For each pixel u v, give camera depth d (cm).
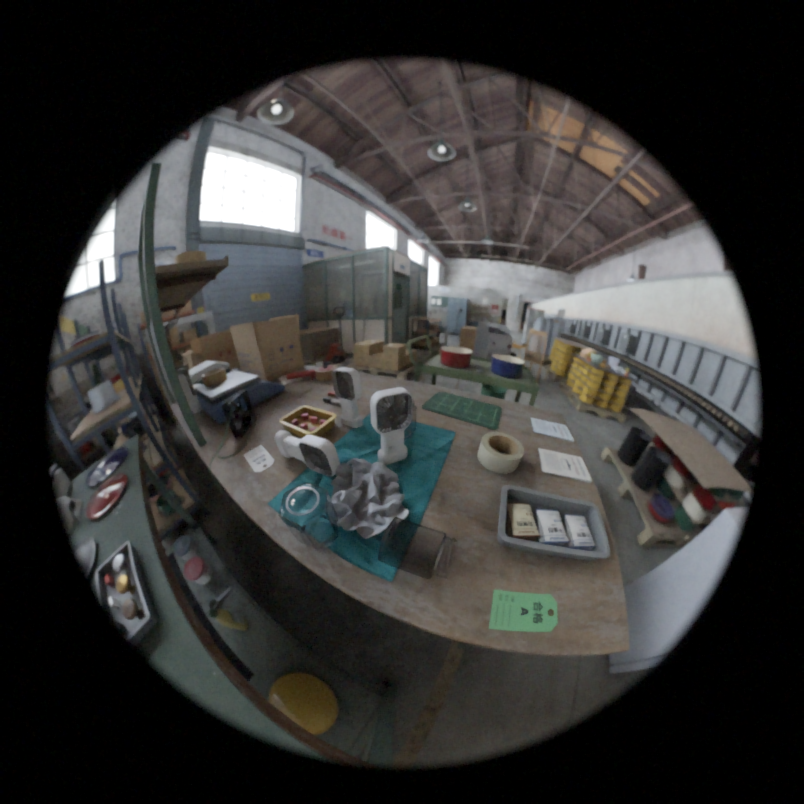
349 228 501.1
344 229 485.4
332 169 325.0
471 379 117.8
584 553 20.3
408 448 50.4
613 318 329.1
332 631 57.1
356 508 34.3
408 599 20.9
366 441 52.5
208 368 72.4
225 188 159.2
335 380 54.9
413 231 881.9
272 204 269.6
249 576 71.3
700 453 52.7
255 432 53.7
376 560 26.0
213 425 55.4
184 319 134.8
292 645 38.0
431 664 45.7
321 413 59.6
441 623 17.7
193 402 60.4
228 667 7.7
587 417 235.8
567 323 662.1
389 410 39.1
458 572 24.2
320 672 31.3
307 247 403.8
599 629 10.8
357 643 53.6
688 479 62.5
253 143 123.3
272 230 297.7
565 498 30.6
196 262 28.8
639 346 240.8
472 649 49.8
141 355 157.3
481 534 29.8
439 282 1515.1
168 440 128.3
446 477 42.0
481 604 19.5
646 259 334.9
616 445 173.4
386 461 44.4
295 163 233.1
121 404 45.8
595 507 27.3
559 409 255.7
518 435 55.7
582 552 20.5
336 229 458.6
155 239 103.2
